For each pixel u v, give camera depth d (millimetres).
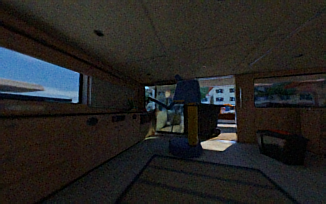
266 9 700
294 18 769
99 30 886
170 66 1614
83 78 1379
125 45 1091
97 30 882
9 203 512
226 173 970
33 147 591
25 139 563
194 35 944
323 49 1159
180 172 985
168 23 814
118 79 1862
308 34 930
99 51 1203
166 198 695
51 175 665
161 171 1001
